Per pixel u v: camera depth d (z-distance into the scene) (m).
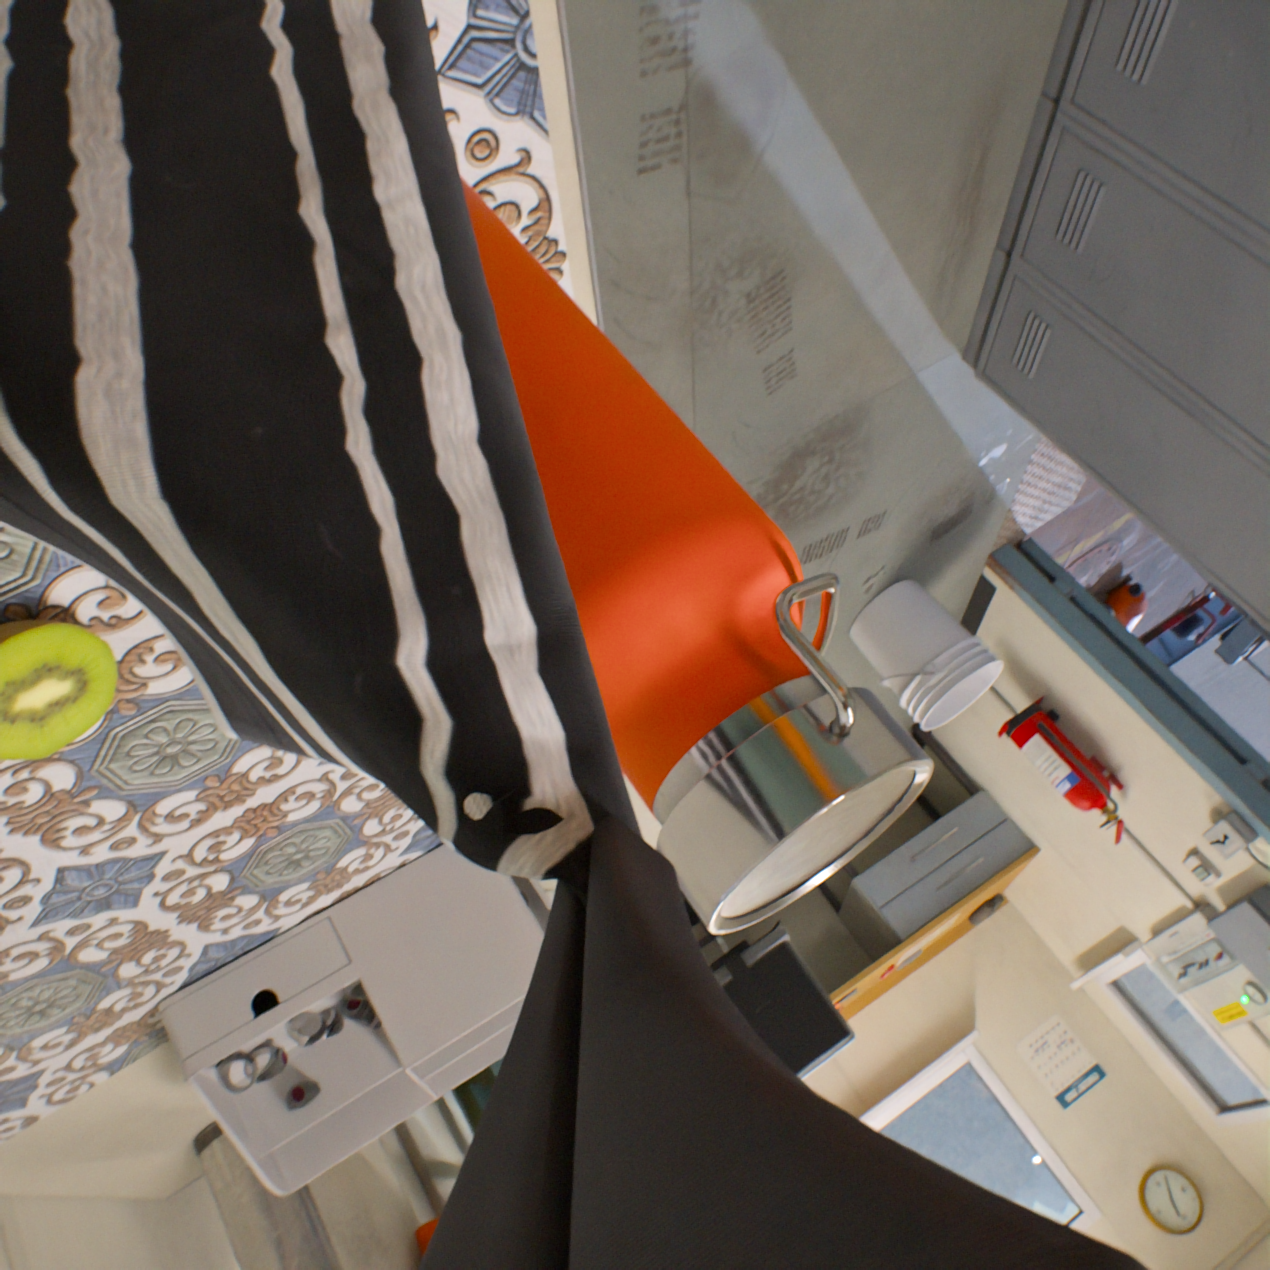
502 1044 0.812
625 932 0.097
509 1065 0.096
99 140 0.163
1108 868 3.598
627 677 0.195
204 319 0.144
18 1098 0.670
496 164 0.353
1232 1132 3.798
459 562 0.137
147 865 0.552
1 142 0.157
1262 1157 3.698
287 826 0.605
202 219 0.158
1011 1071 4.139
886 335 1.938
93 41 0.178
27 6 0.180
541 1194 0.078
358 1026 0.769
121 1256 0.889
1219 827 2.852
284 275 0.155
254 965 0.692
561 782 0.126
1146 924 3.569
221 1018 0.673
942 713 3.027
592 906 0.108
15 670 0.359
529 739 0.127
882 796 0.200
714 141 1.349
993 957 4.369
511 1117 0.089
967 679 3.031
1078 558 3.892
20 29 0.176
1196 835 3.051
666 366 1.638
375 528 0.133
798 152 1.450
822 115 1.423
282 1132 0.728
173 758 0.496
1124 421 1.850
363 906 0.717
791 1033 3.515
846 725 0.179
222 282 0.151
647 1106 0.074
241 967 0.690
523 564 0.143
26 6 0.180
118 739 0.463
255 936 0.689
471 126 0.337
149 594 0.148
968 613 3.523
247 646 0.136
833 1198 0.055
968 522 2.919
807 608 2.719
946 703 3.042
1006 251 1.903
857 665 3.315
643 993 0.086
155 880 0.568
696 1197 0.063
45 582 0.377
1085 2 1.507
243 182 0.164
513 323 0.227
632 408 0.218
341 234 0.163
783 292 1.666
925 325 1.991
